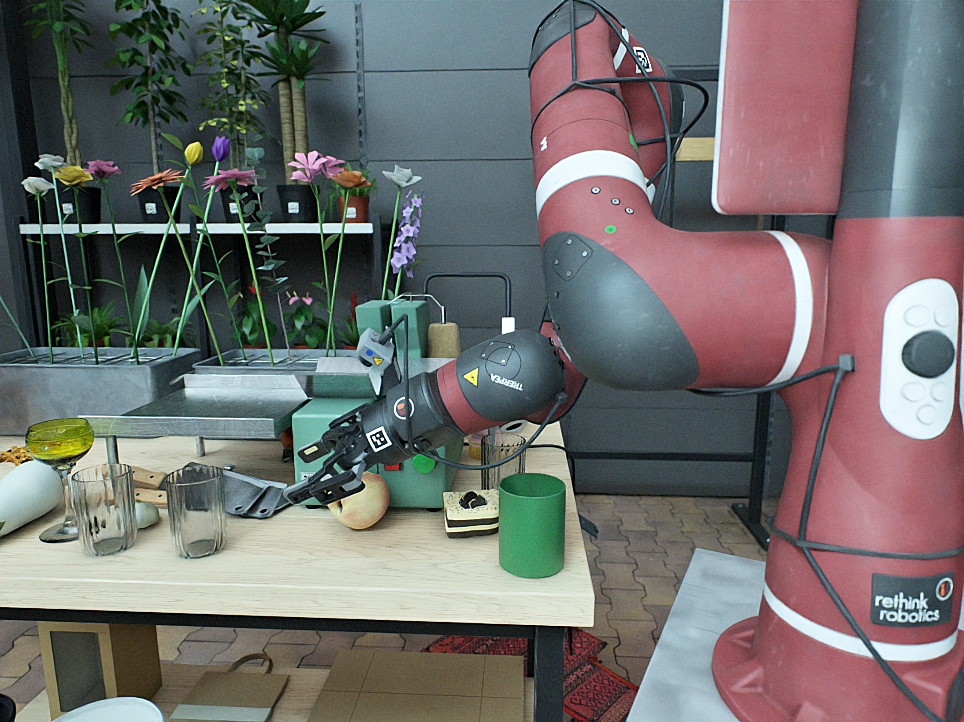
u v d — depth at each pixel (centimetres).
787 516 50.1
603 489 323.9
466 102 293.9
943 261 42.6
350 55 293.1
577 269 51.5
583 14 69.5
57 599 73.8
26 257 275.4
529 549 72.4
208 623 77.1
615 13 283.2
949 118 41.0
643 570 250.9
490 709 134.6
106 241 315.8
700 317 48.2
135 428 87.3
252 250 312.3
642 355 49.0
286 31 270.1
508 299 275.0
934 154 41.5
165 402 104.5
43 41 300.0
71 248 317.5
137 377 123.3
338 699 137.6
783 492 51.8
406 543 81.8
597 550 267.3
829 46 45.1
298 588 71.7
